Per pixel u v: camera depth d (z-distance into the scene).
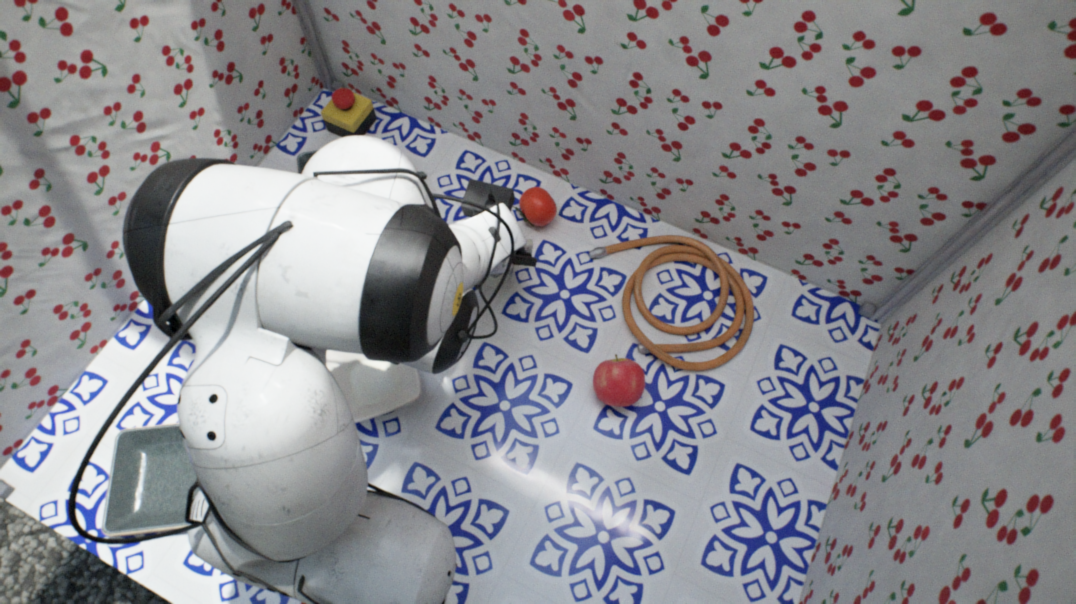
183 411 0.413
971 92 0.748
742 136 0.958
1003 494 0.591
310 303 0.408
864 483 0.901
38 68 0.804
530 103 1.112
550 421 1.049
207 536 0.604
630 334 1.116
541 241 1.191
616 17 0.888
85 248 0.974
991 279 0.802
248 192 0.417
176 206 0.416
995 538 0.574
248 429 0.405
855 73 0.795
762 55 0.833
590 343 1.108
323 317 0.412
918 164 0.859
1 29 0.749
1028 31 0.670
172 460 1.004
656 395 1.071
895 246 0.997
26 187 0.853
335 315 0.410
